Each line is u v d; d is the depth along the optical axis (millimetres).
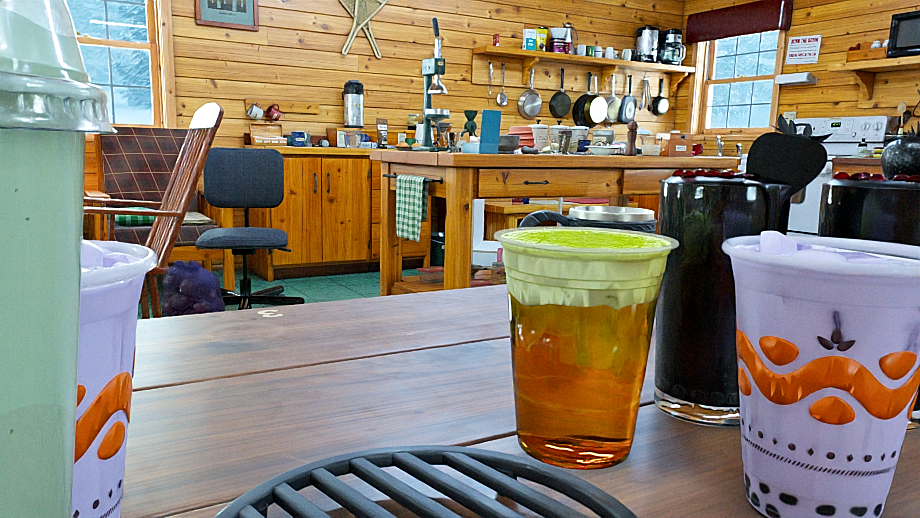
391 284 3691
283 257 4675
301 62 5104
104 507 251
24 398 140
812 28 5814
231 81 4880
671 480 359
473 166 2971
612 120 6598
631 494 344
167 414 430
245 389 476
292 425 417
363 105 5394
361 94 5163
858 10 5494
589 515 323
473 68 5811
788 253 335
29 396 141
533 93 6088
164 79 4649
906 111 5207
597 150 3589
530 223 773
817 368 292
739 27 6287
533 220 772
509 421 431
